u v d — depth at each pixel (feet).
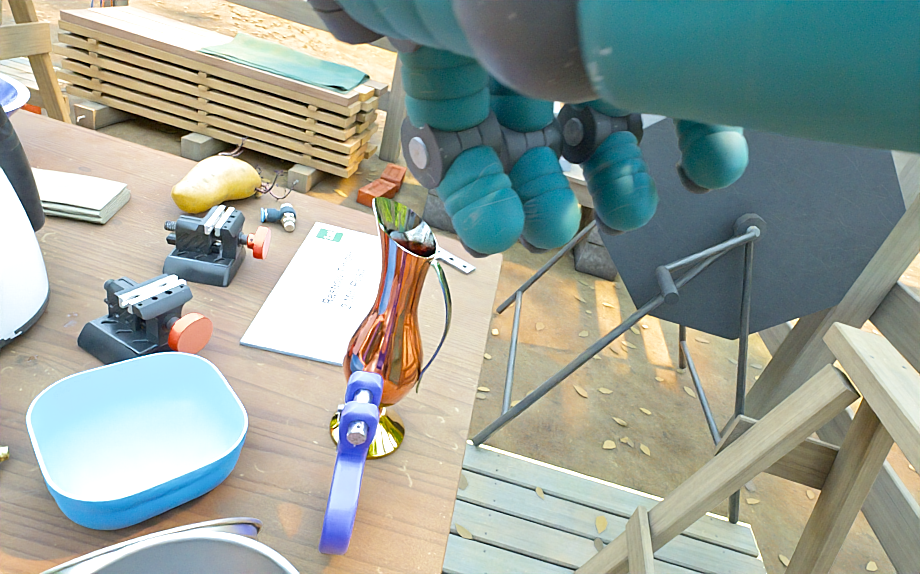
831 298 3.802
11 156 1.393
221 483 1.105
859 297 4.580
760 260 3.743
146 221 1.834
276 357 1.449
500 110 0.357
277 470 1.163
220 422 1.159
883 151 3.309
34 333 1.307
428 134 0.319
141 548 0.670
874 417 2.773
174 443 1.134
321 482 1.166
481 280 2.083
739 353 3.966
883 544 3.900
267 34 17.794
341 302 1.709
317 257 1.895
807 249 3.661
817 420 2.772
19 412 1.122
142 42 7.739
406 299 1.081
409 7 0.183
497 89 0.352
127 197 1.899
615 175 0.372
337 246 1.994
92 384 1.085
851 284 3.734
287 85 7.732
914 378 2.593
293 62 8.553
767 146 3.387
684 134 0.364
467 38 0.169
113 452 1.083
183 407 1.199
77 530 0.960
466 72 0.303
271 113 7.963
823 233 3.595
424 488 1.220
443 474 1.266
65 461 1.028
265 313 1.569
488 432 4.639
